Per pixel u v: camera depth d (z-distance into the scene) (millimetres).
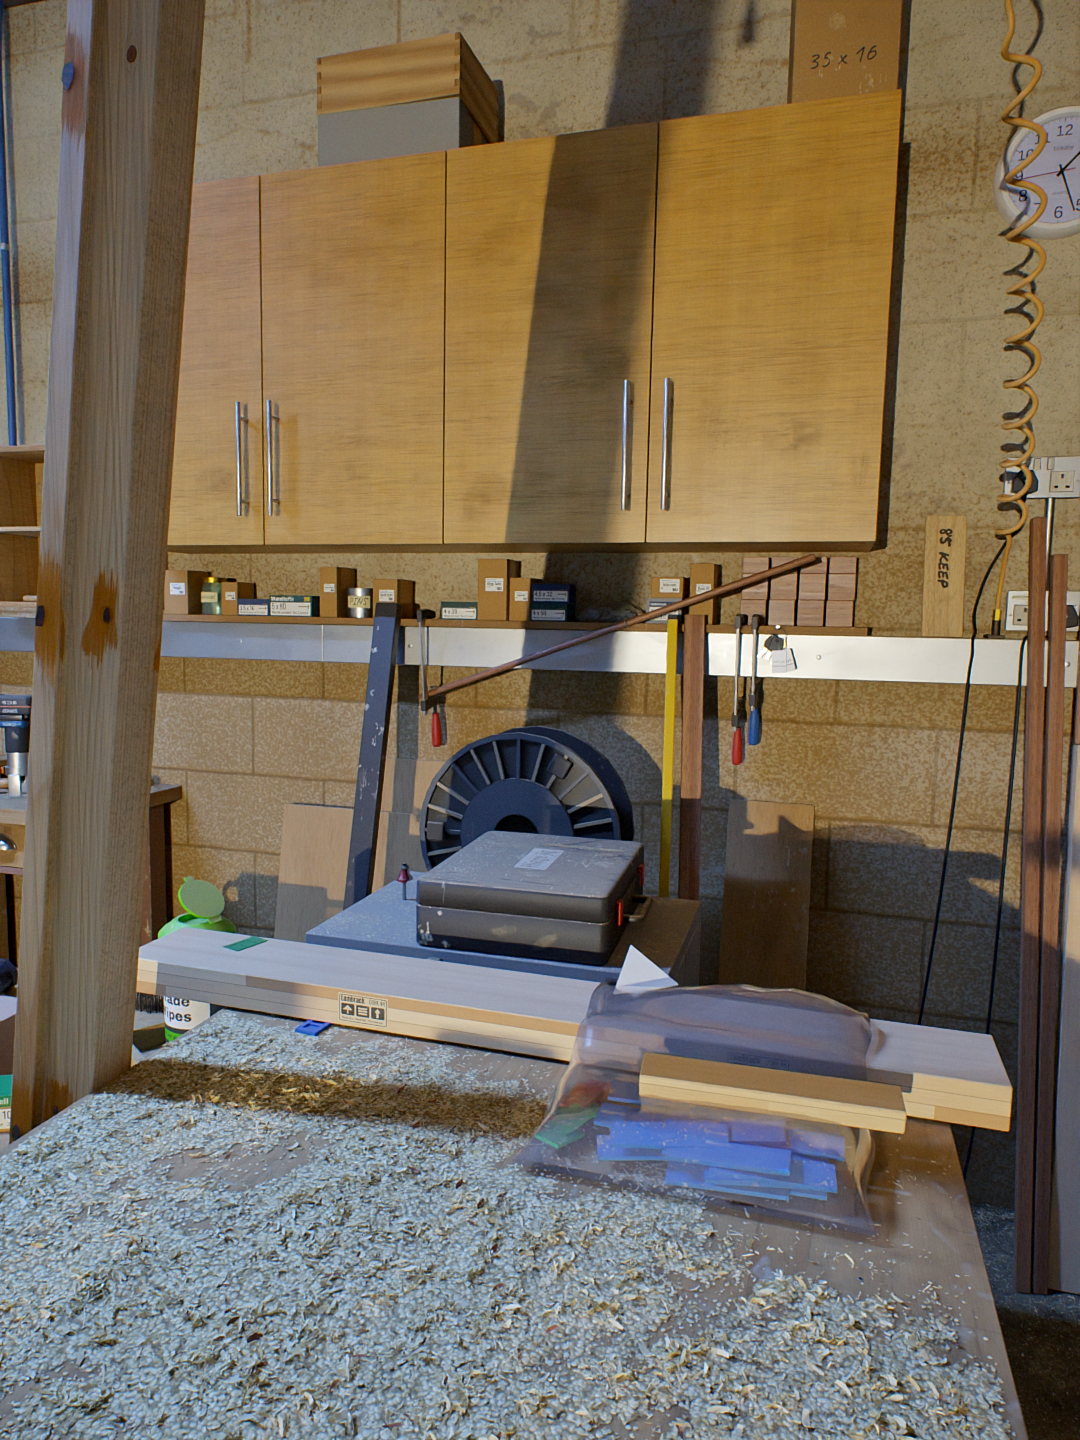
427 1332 626
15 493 2742
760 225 1864
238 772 2713
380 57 2090
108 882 906
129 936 948
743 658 2172
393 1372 592
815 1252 713
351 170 2098
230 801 2731
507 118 2305
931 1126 896
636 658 2244
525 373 2030
